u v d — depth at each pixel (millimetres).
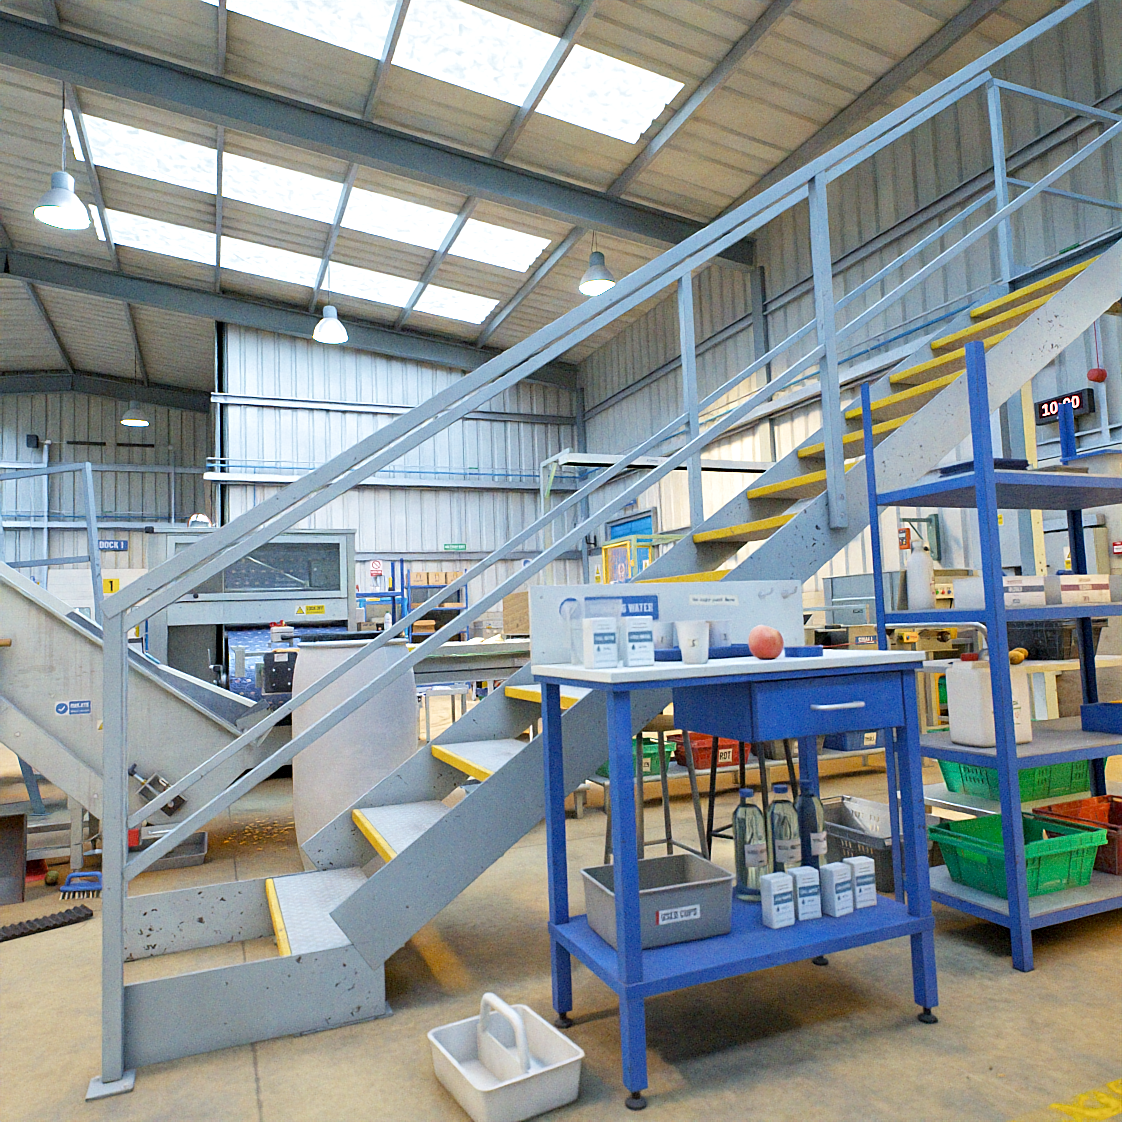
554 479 14792
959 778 3369
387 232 10868
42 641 3411
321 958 2056
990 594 2299
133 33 7528
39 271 11822
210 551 1998
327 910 2364
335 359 13490
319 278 11906
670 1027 1992
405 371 13948
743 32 7033
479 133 8659
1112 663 3270
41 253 12120
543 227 10420
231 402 12770
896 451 2916
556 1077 1672
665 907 1868
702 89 7648
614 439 13773
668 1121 1619
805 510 2743
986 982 2163
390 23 7174
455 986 2267
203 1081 1833
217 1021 1957
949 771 3405
